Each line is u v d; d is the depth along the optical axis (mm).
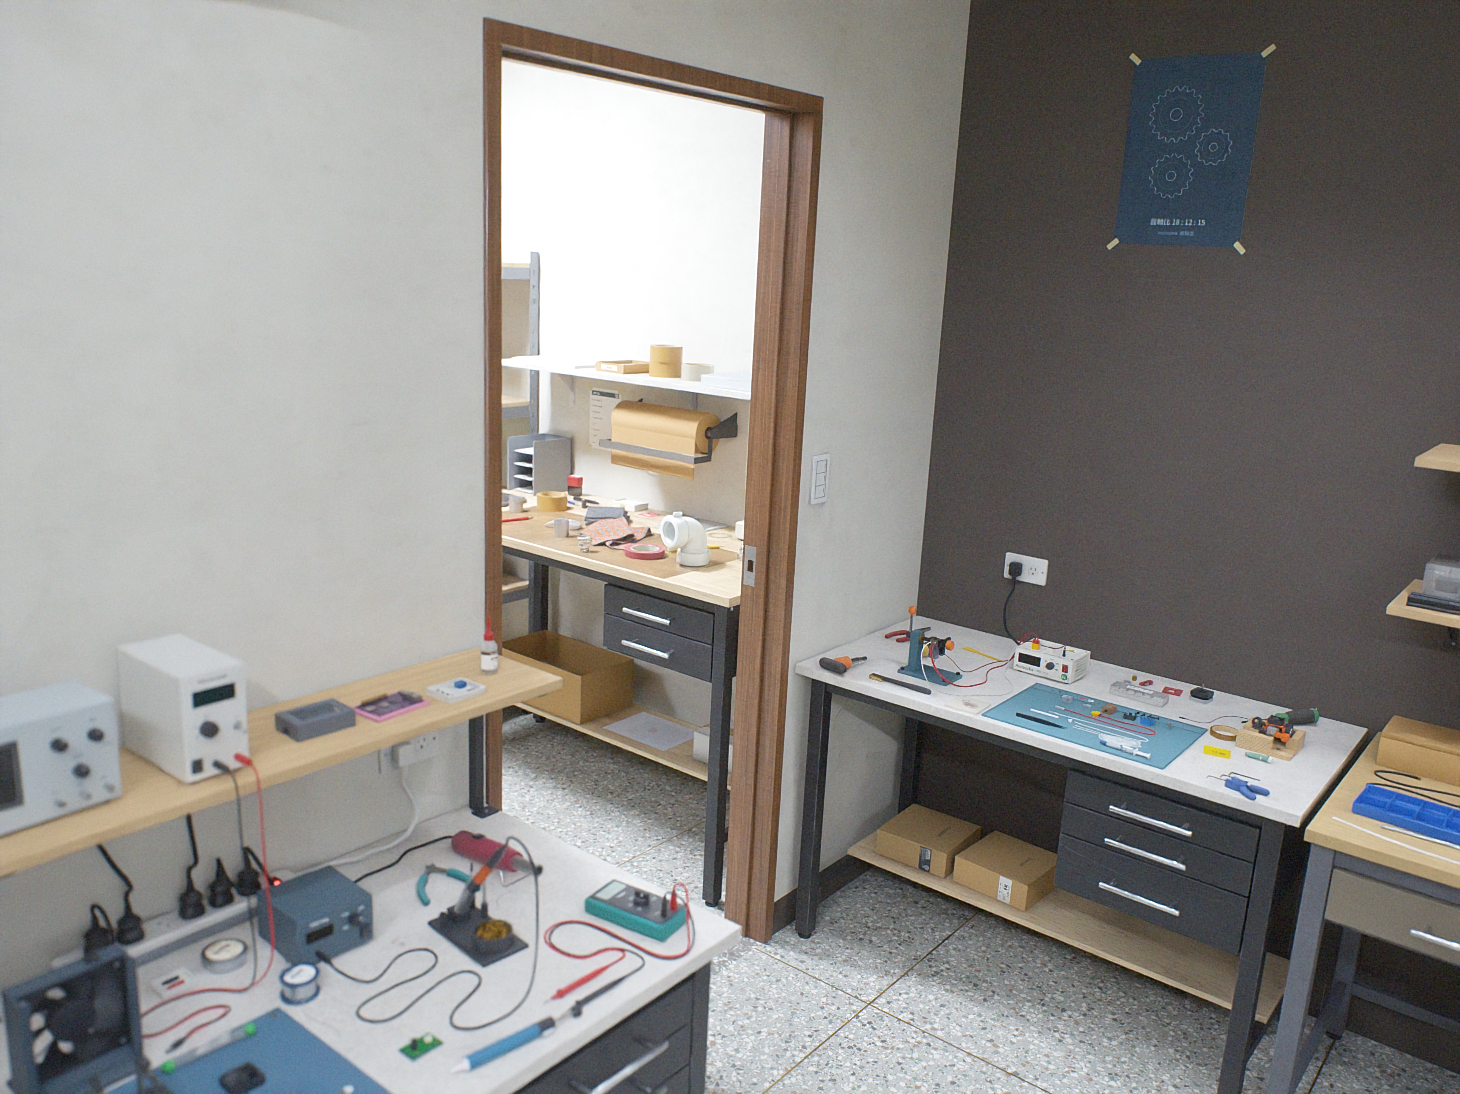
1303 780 2393
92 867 1642
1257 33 2614
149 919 1723
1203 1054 2727
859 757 3308
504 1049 1489
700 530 3249
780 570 2845
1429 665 2603
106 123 1476
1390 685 2658
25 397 1462
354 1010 1568
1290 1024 2272
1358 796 2278
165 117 1529
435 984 1625
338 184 1738
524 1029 1517
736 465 3739
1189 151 2741
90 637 1580
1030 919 2940
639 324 3900
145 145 1517
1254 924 2353
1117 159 2848
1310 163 2590
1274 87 2610
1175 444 2871
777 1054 2655
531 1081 1550
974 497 3233
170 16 1511
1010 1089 2579
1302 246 2626
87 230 1482
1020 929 3208
